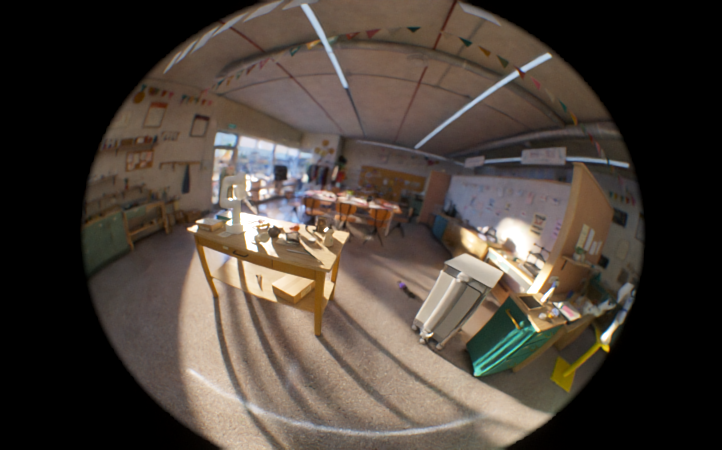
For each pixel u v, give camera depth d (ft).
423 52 3.227
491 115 7.476
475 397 2.026
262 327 3.877
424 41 2.700
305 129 22.729
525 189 6.604
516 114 5.696
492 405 1.529
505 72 2.671
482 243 7.875
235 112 10.188
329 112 14.559
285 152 22.436
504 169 12.358
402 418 1.771
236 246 3.101
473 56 2.647
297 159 27.040
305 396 2.180
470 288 3.160
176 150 6.188
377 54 4.377
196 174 9.181
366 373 3.137
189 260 5.417
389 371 3.244
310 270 3.307
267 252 3.152
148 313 1.957
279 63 4.826
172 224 7.889
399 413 1.929
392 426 1.545
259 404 1.563
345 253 9.632
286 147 22.019
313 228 4.946
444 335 3.592
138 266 3.165
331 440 1.054
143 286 2.628
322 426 1.428
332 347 3.839
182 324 2.586
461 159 24.796
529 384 1.661
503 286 6.569
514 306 2.766
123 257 2.717
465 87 5.527
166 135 4.470
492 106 6.290
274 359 2.986
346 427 1.488
